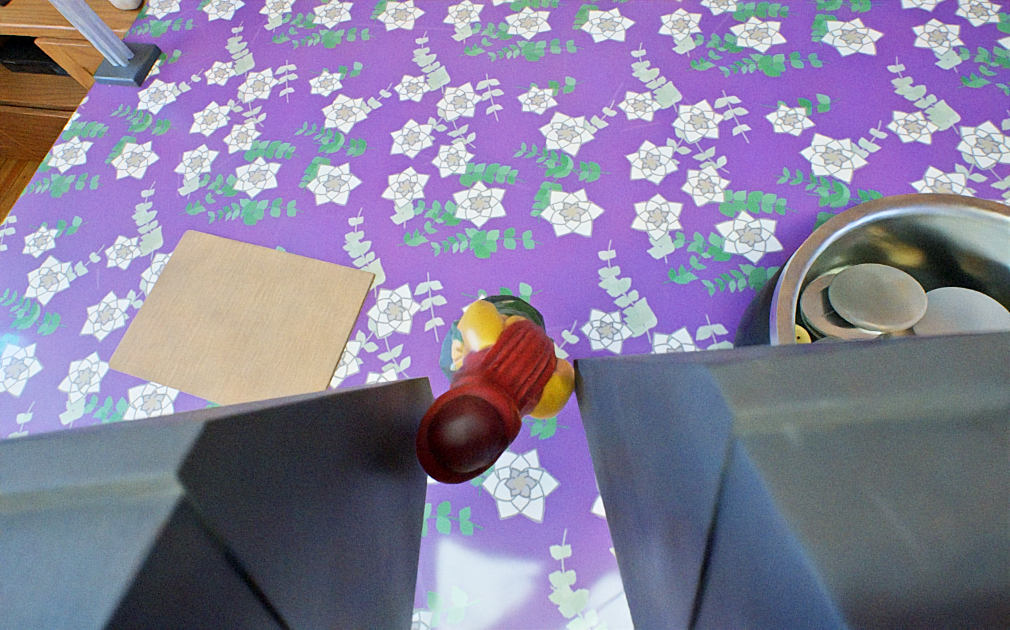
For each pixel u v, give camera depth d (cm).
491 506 36.5
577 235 44.2
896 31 48.5
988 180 41.6
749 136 46.0
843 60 48.0
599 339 40.3
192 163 52.9
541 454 37.5
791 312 29.7
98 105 58.1
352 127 52.1
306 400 5.4
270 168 51.3
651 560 6.1
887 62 47.3
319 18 59.3
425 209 47.1
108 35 55.8
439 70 53.8
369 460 7.3
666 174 45.5
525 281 43.1
